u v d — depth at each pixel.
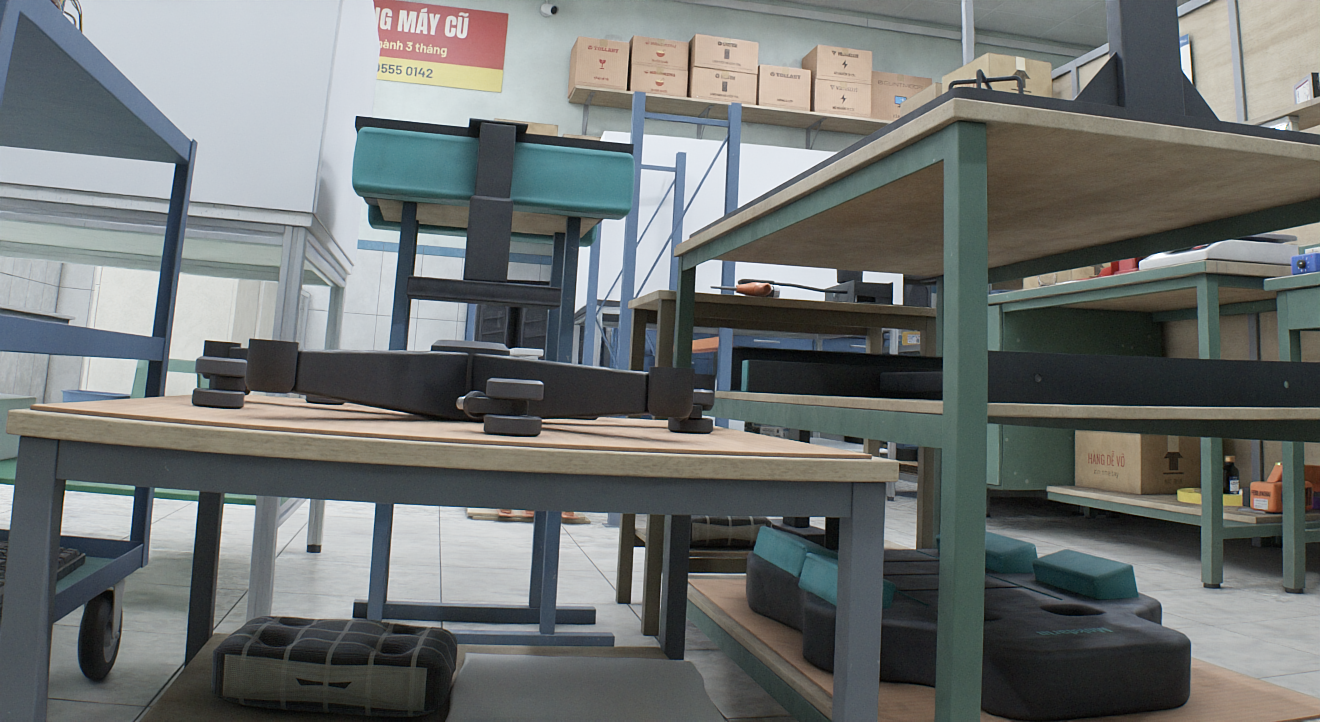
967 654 0.843
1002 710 1.041
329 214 2.037
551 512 1.803
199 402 0.950
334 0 1.906
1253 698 1.089
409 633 1.182
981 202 0.931
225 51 1.840
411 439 0.787
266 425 0.766
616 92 6.639
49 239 2.360
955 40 7.721
